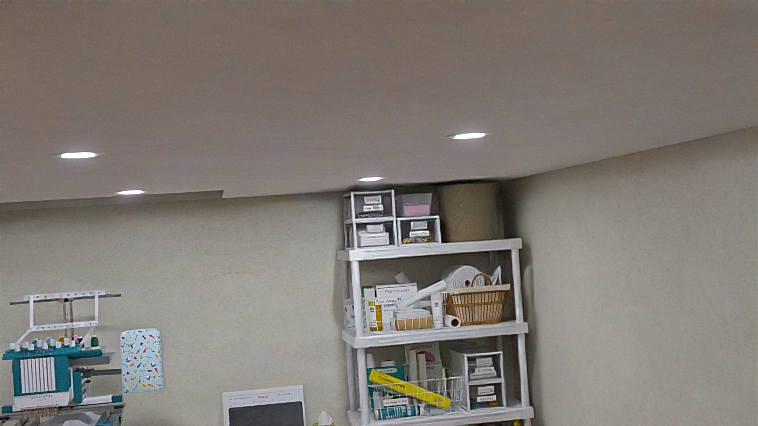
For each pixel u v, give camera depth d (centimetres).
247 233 492.2
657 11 111.7
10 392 467.1
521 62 140.5
